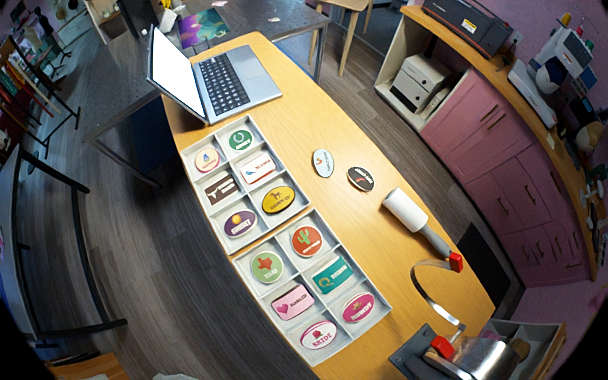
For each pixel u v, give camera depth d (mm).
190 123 519
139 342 753
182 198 1310
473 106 1016
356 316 311
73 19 2358
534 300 686
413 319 318
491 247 1194
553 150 579
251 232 398
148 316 878
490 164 1054
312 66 1990
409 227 391
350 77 1945
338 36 2311
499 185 1032
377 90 1757
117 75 815
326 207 435
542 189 708
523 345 372
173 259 1106
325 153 485
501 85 750
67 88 1885
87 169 1324
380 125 1687
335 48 2173
